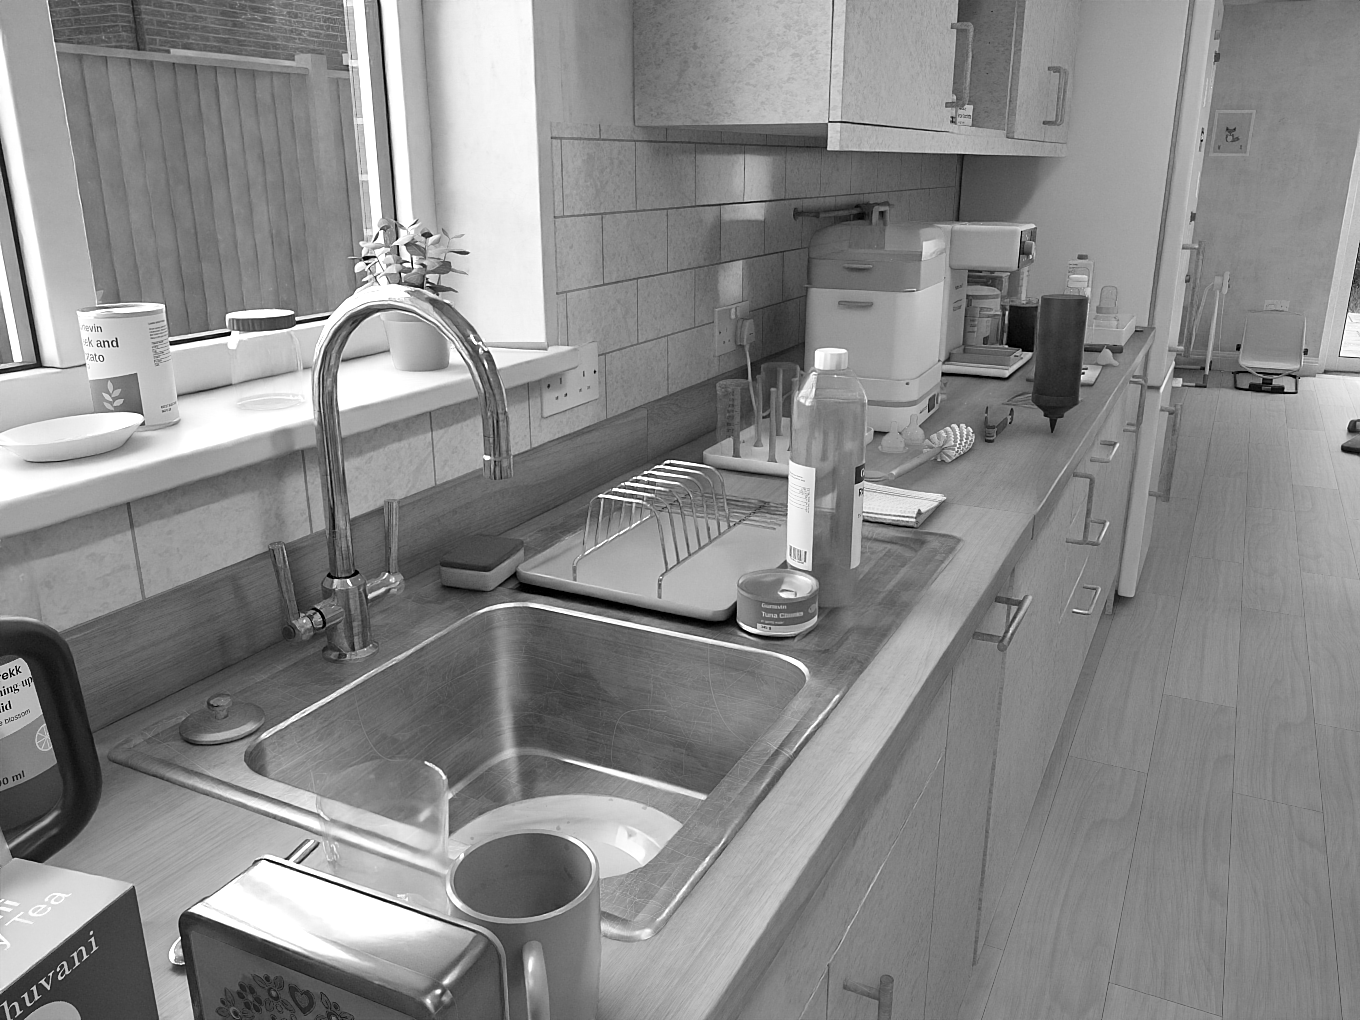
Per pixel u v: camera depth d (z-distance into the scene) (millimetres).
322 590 1033
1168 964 1950
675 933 680
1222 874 2197
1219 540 4140
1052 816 2393
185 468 945
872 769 876
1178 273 3195
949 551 1336
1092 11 3086
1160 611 3485
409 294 901
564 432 1542
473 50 1402
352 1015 467
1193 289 3194
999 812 1730
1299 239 7140
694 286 1844
